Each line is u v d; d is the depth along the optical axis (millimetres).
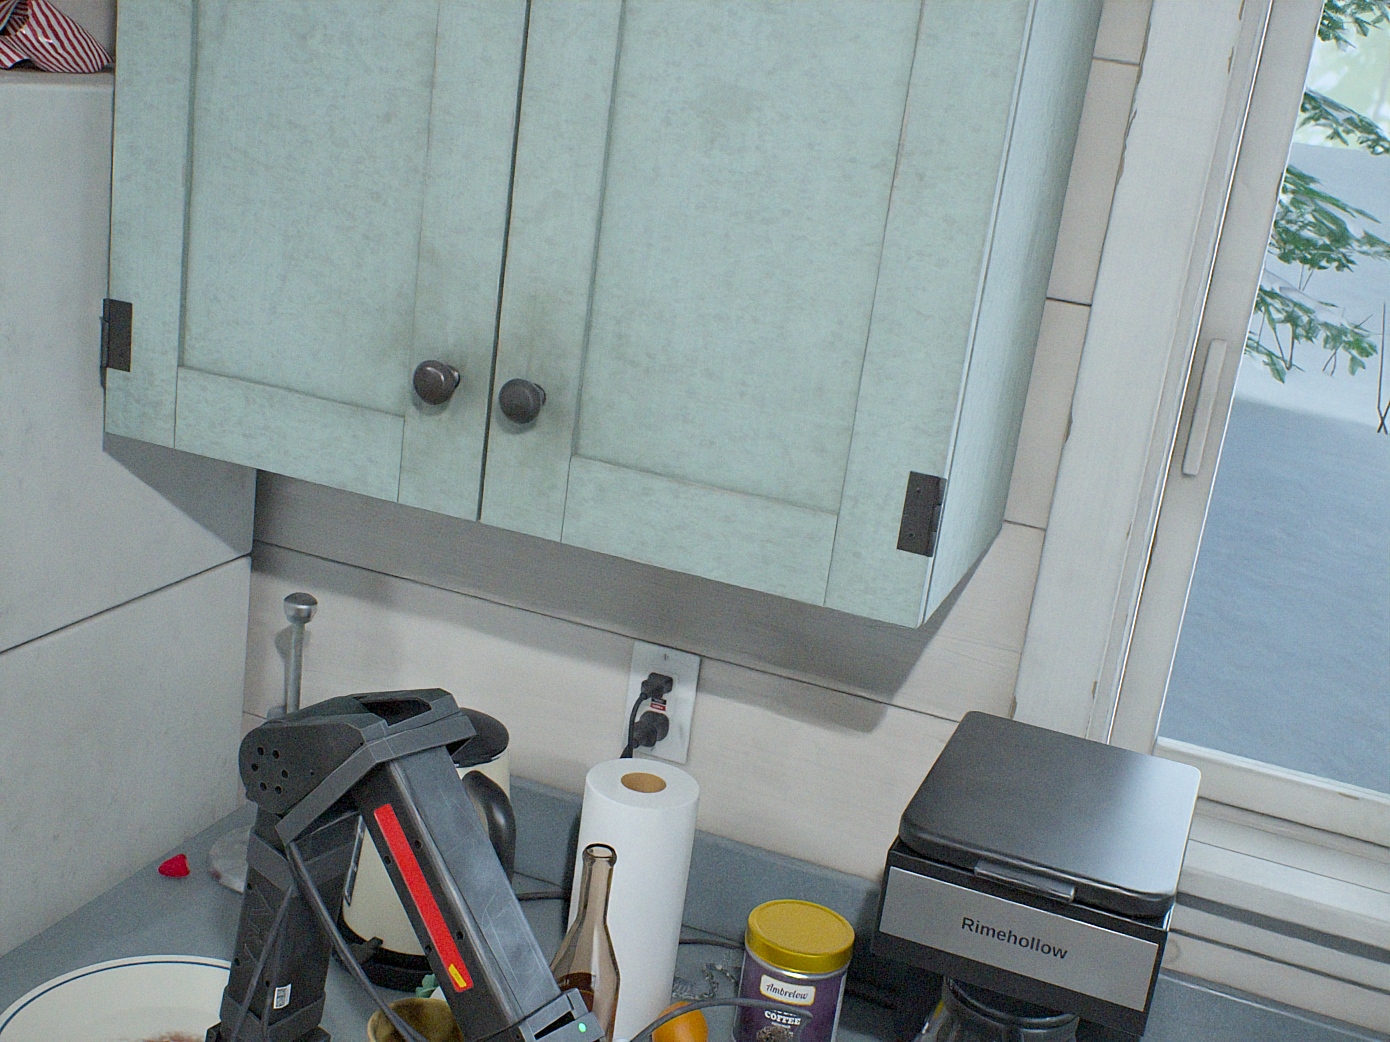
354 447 1342
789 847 1649
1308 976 1493
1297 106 1407
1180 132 1358
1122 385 1418
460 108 1243
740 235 1197
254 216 1336
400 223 1291
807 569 1228
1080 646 1482
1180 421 1497
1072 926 1191
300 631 1626
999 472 1411
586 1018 1042
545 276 1249
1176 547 1523
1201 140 1354
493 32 1221
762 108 1171
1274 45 1403
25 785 1498
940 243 1140
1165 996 1522
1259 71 1411
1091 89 1392
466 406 1298
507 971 1023
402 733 1033
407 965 1518
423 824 1026
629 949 1459
